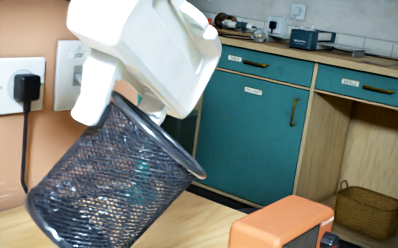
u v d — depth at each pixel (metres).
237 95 2.829
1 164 0.879
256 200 2.836
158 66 0.416
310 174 2.794
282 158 2.723
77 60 0.943
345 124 3.019
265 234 0.700
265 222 0.732
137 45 0.371
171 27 0.418
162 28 0.398
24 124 0.866
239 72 2.807
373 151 3.011
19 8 0.839
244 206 2.943
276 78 2.692
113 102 0.394
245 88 2.796
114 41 0.344
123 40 0.351
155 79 0.420
